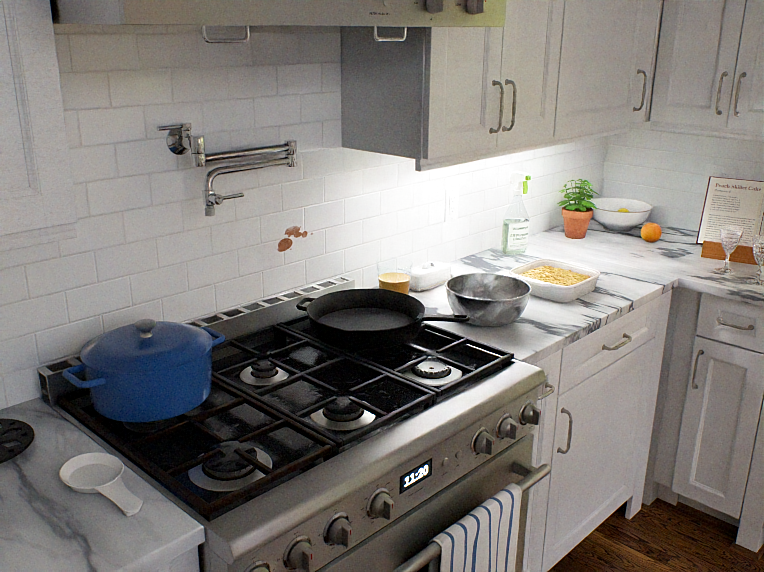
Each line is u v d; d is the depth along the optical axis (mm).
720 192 2732
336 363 1802
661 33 2653
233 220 1920
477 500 1749
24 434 1475
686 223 3075
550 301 2256
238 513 1268
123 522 1242
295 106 1978
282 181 2005
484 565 1666
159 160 1731
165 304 1833
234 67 1817
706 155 2957
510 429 1734
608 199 3156
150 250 1769
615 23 2452
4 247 1235
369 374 1844
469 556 1639
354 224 2241
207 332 1652
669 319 2592
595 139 3161
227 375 1833
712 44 2551
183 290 1861
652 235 2845
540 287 2260
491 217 2745
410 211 2411
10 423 1511
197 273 1879
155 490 1328
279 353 1853
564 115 2344
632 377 2461
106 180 1650
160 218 1768
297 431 1507
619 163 3217
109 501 1297
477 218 2684
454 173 2528
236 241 1942
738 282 2438
